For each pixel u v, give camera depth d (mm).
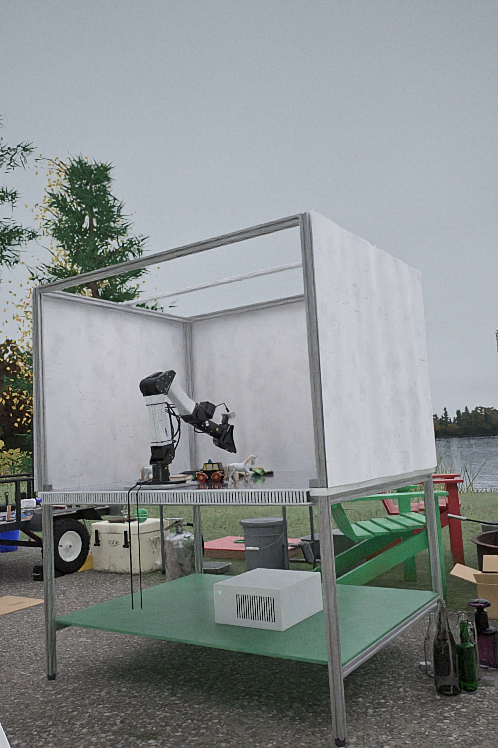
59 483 2800
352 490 2129
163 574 4644
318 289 2024
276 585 2388
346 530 3677
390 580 4026
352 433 2115
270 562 4273
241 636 2270
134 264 2453
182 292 3029
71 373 2916
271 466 3304
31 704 2359
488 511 6854
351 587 2912
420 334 2825
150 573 4710
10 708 2333
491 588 3097
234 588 2422
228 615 2430
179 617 2572
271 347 3329
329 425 2000
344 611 2517
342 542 4174
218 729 2060
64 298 2885
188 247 2314
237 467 2489
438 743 1882
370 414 2287
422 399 2737
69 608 3781
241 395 3415
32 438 6176
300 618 2412
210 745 1953
